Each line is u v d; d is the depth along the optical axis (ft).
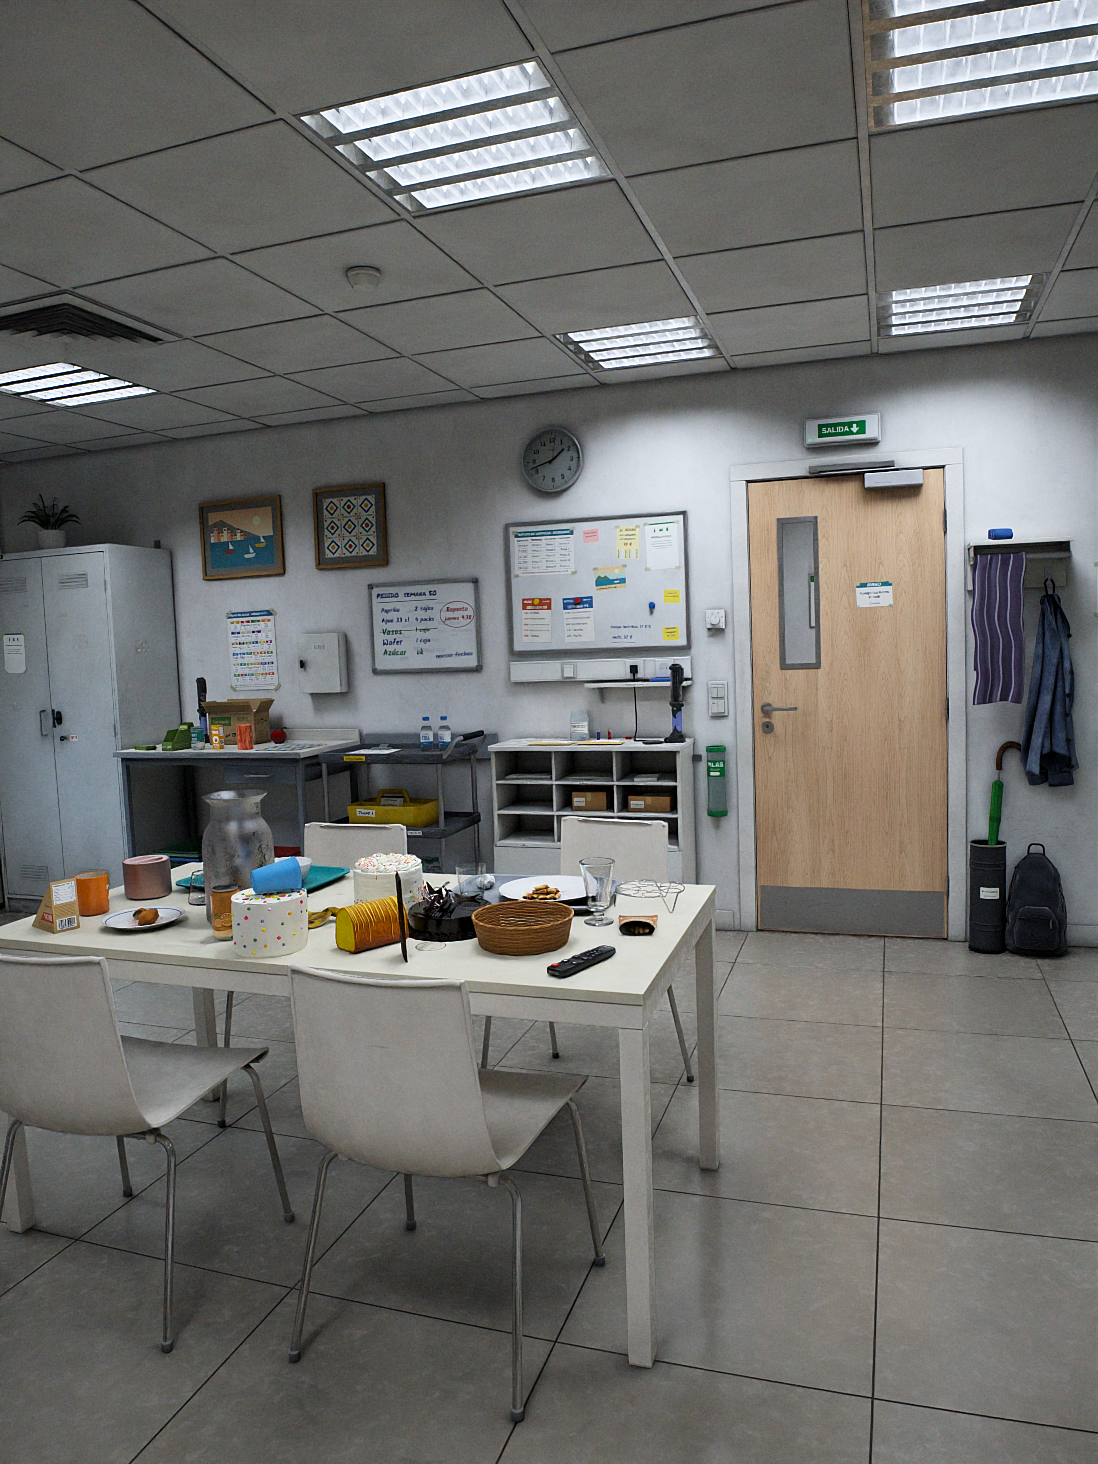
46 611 17.006
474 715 16.379
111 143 7.257
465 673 16.366
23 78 6.321
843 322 12.408
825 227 9.418
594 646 15.591
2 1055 6.449
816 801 14.751
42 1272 7.191
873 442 14.063
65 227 8.670
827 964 13.519
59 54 6.087
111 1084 6.303
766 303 11.610
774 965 13.577
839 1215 7.626
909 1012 11.675
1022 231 9.570
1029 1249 7.044
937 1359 5.998
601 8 5.929
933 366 13.719
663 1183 8.216
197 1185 8.407
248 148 7.472
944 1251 7.090
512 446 15.776
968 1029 11.084
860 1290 6.711
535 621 15.860
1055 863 13.768
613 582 15.404
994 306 12.176
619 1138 9.009
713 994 8.259
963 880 14.144
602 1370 6.067
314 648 16.895
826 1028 11.325
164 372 13.440
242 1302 6.829
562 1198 8.052
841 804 14.639
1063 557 12.863
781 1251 7.207
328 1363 6.201
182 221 8.707
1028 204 8.926
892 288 11.188
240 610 17.642
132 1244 7.547
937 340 13.289
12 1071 6.436
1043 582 13.462
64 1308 6.773
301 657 16.993
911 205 8.932
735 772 15.098
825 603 14.468
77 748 17.038
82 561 16.664
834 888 14.770
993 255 10.207
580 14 5.983
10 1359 6.247
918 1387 5.774
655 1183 8.221
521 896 8.096
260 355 12.903
